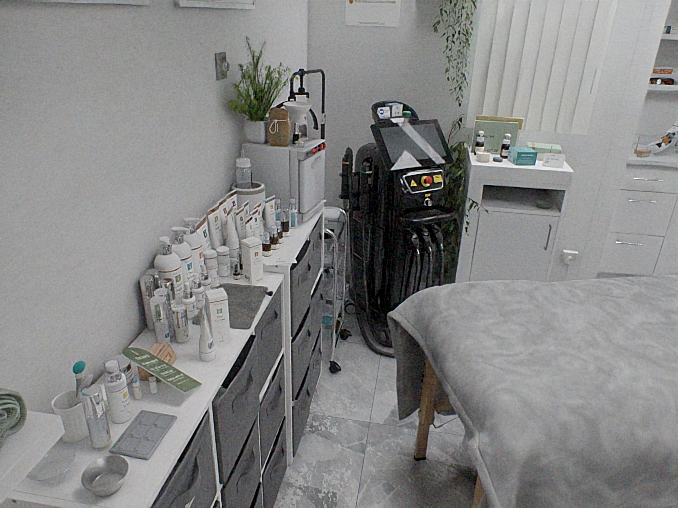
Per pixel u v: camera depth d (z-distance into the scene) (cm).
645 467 131.3
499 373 141.0
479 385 138.8
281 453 191.0
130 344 135.2
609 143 288.0
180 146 152.2
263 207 195.7
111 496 92.2
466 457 216.2
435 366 161.9
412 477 206.1
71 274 108.9
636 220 339.3
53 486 93.8
